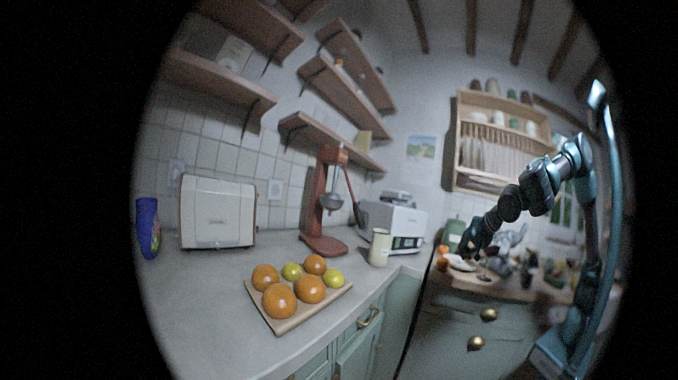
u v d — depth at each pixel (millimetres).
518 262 845
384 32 1171
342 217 1130
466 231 455
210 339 59
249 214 339
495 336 442
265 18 195
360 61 765
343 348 355
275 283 216
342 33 547
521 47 586
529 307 381
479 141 1068
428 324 594
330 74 577
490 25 653
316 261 367
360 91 848
